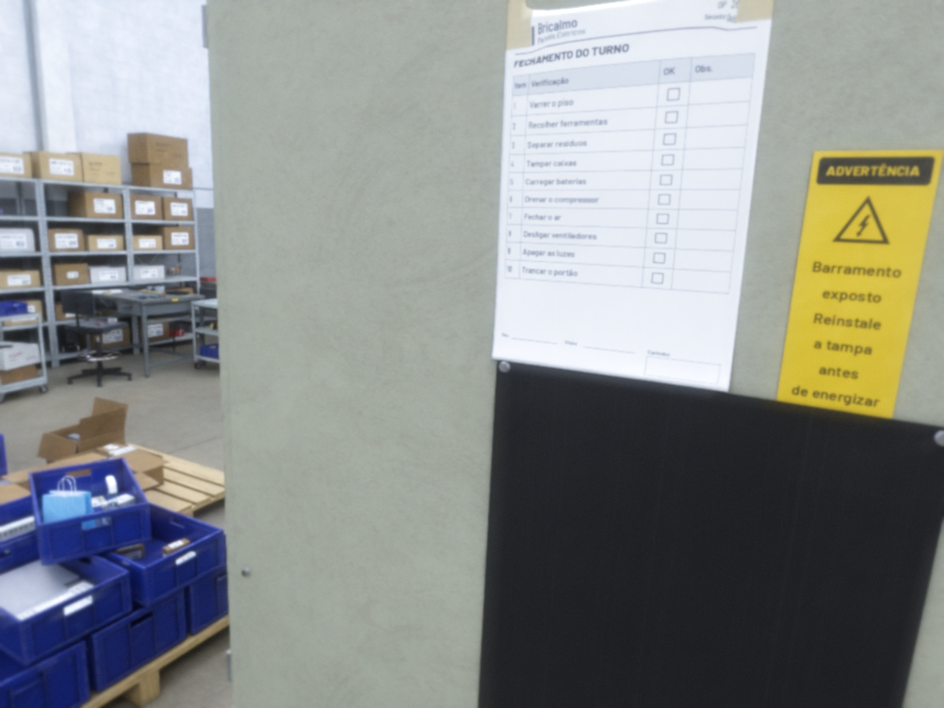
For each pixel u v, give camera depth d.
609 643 0.593
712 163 0.486
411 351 0.654
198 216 9.301
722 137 0.480
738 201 0.482
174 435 5.278
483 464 0.633
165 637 2.473
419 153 0.612
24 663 2.021
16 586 2.349
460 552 0.665
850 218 0.448
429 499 0.673
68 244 7.264
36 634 2.048
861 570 0.479
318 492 0.753
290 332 0.734
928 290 0.434
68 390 6.415
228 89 0.720
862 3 0.426
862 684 0.492
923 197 0.426
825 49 0.440
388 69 0.614
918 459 0.450
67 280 7.276
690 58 0.482
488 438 0.625
